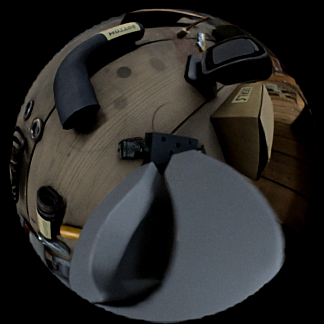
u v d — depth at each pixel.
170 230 0.069
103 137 0.104
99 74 0.071
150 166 0.064
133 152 0.103
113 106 0.098
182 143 0.124
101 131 0.100
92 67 0.061
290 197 0.120
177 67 0.113
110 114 0.099
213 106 0.171
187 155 0.054
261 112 0.087
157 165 0.116
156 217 0.055
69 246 0.096
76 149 0.089
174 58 0.104
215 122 0.169
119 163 0.123
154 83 0.110
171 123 0.141
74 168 0.093
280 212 0.133
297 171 0.122
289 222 0.079
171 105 0.132
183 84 0.129
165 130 0.140
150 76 0.103
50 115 0.053
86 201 0.110
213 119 0.167
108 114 0.098
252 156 0.147
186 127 0.155
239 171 0.219
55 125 0.063
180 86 0.128
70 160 0.088
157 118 0.129
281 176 0.188
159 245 0.054
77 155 0.092
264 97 0.100
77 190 0.100
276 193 0.180
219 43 0.052
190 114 0.163
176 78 0.120
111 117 0.101
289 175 0.156
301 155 0.110
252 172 0.175
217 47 0.059
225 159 0.238
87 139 0.094
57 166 0.078
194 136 0.168
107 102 0.092
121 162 0.124
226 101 0.173
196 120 0.161
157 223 0.056
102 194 0.121
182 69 0.118
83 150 0.095
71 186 0.094
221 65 0.068
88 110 0.080
